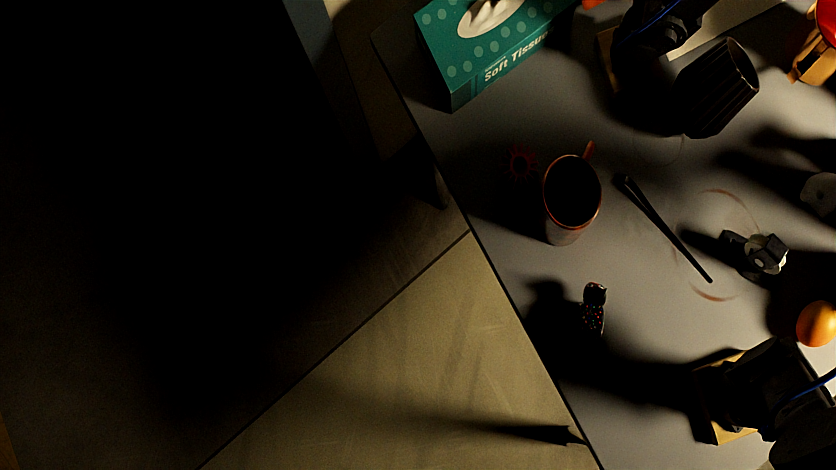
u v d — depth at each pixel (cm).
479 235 84.6
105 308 163.5
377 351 155.7
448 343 154.6
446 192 150.3
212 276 162.8
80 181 170.9
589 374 80.1
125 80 175.7
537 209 80.2
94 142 172.8
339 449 151.9
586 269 82.6
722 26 87.3
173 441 155.5
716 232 82.2
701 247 82.0
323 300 159.2
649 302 81.2
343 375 155.2
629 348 80.3
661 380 79.2
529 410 150.1
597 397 79.5
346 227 162.4
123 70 176.3
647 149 85.0
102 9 180.6
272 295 160.5
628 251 82.6
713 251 81.7
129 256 165.7
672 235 82.1
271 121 169.7
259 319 159.6
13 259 168.2
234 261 163.1
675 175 84.0
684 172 84.0
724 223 82.3
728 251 81.4
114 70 176.6
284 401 155.2
